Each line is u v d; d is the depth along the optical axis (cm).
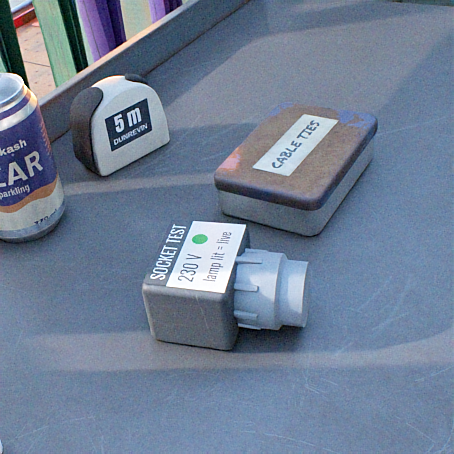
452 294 38.7
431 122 52.9
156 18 99.6
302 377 36.2
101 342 41.1
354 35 67.6
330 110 50.4
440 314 37.7
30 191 47.6
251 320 37.6
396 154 50.4
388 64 61.6
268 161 46.6
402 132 52.5
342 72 62.1
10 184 46.8
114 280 45.3
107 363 39.6
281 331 39.0
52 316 43.7
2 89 46.5
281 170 45.5
